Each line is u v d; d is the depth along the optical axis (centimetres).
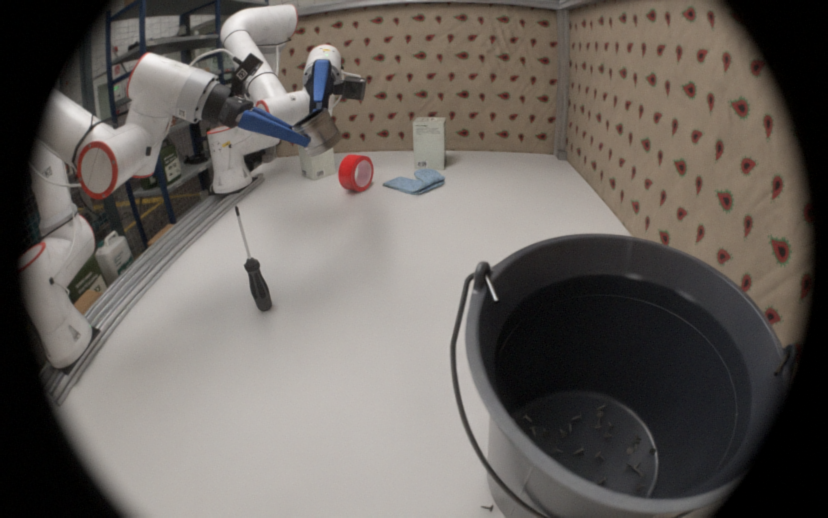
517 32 119.3
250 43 73.2
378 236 85.6
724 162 41.9
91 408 36.8
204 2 191.8
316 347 54.9
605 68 87.7
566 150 136.9
